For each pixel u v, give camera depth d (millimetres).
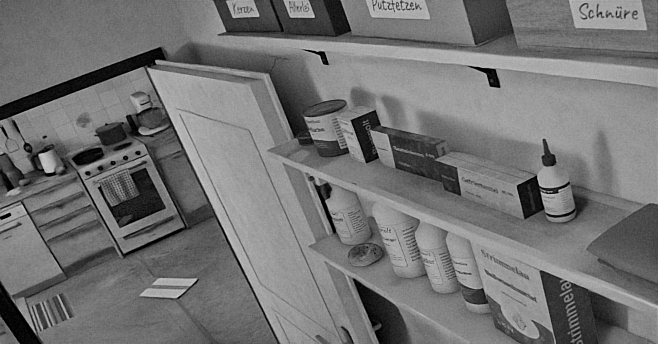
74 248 5560
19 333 2537
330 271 1998
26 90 2361
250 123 1891
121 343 4487
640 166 1013
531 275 1123
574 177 1157
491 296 1301
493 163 1174
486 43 902
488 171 1150
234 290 4757
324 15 1210
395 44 1036
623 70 683
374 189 1375
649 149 981
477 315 1409
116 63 2467
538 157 1213
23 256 5377
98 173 5483
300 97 1971
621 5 673
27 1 2290
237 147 2089
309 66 1816
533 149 1213
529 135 1203
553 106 1113
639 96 948
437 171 1311
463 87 1296
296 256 2167
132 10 2456
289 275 2341
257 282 2765
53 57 2375
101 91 5919
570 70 748
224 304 4615
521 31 811
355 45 1121
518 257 1032
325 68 1743
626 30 685
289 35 1358
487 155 1343
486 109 1271
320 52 1708
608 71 702
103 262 5764
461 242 1334
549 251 1000
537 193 1101
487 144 1325
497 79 1194
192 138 2453
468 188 1206
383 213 1539
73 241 5543
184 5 2421
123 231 5681
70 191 5439
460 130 1379
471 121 1331
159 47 2523
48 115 5769
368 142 1499
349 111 1521
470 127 1344
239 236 2618
